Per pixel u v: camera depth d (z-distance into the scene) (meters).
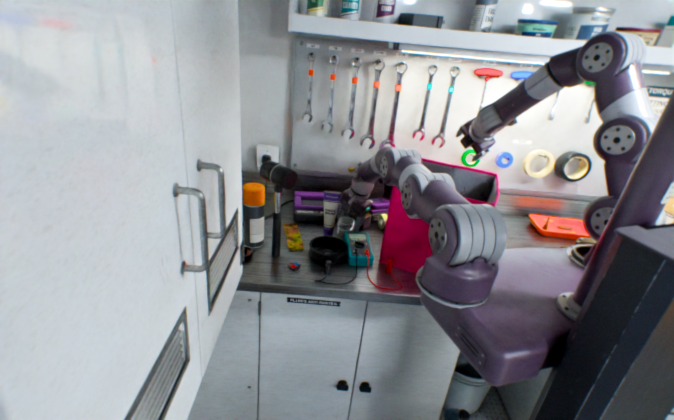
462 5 1.321
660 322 0.508
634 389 0.580
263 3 1.321
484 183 1.273
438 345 1.239
